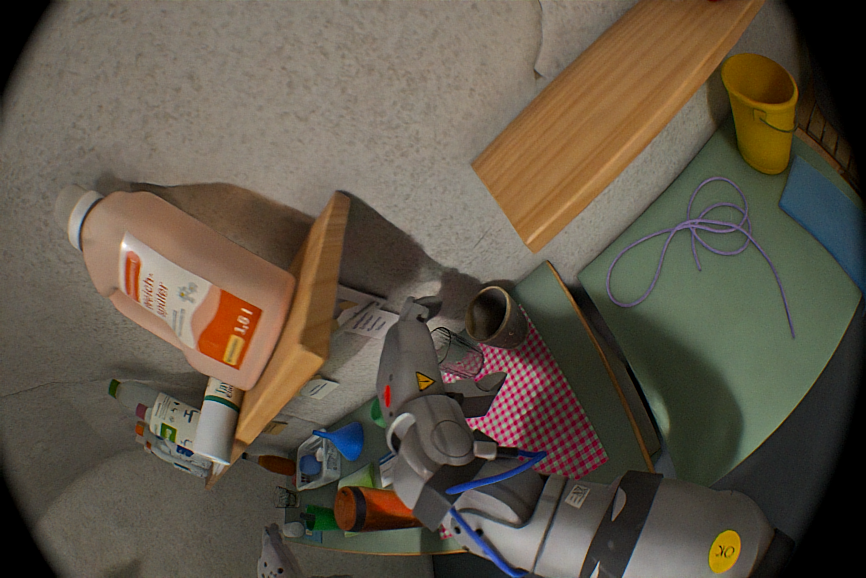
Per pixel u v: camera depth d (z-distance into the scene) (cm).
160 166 17.9
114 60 7.7
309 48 17.7
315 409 74.0
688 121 29.5
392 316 49.6
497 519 11.2
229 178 23.5
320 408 74.0
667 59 12.4
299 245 34.3
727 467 15.7
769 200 18.6
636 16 15.9
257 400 19.4
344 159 27.8
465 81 24.7
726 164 27.2
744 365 19.2
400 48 20.6
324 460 66.9
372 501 34.9
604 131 16.8
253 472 93.0
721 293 25.7
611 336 72.1
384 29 18.7
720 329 24.4
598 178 16.6
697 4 8.5
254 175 24.8
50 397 16.4
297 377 16.7
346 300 44.9
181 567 42.4
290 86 19.7
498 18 19.7
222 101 17.4
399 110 25.6
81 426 28.1
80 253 15.3
